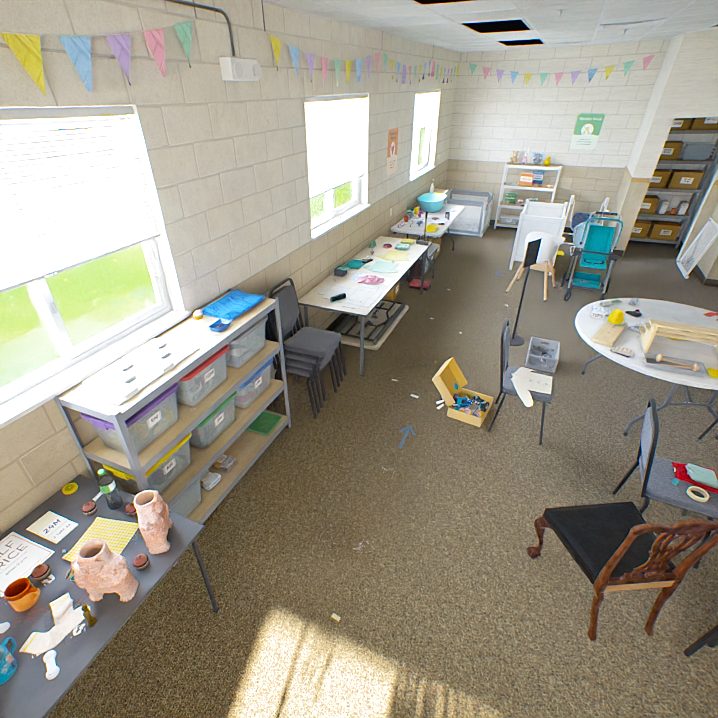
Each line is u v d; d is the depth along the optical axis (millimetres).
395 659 2303
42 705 1539
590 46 7337
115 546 2036
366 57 4518
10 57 1783
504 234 8724
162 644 2372
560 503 3151
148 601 2566
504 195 8949
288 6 3214
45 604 1821
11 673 1610
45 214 2027
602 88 7531
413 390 4316
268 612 2508
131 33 2207
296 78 3551
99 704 2160
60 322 2286
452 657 2311
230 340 2772
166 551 2008
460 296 6199
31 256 2016
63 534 2094
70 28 1957
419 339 5167
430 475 3383
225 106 2890
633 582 2212
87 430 2452
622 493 3227
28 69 1800
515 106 8122
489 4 3201
